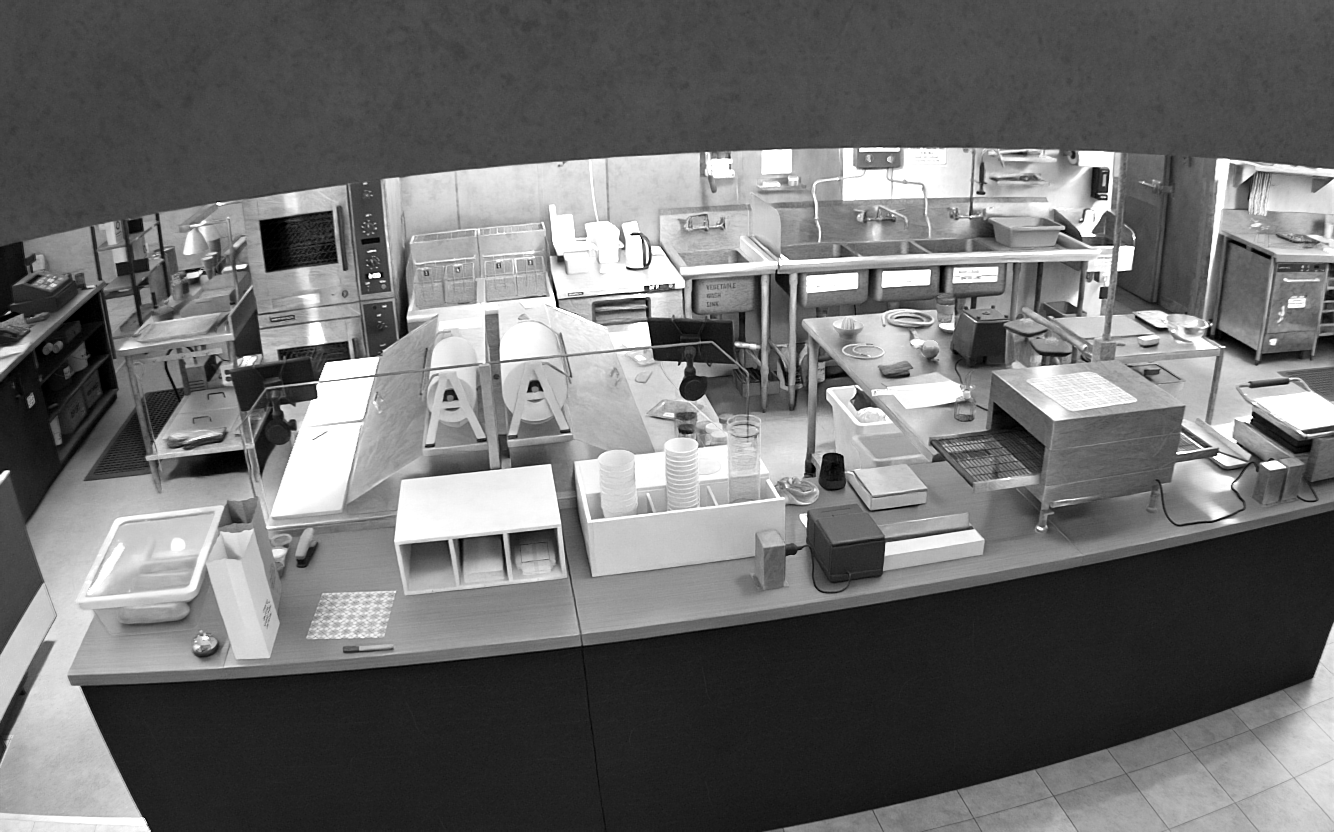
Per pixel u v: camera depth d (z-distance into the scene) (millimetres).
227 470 5298
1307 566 3166
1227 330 7149
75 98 511
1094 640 2990
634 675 2603
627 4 587
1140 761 3179
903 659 2808
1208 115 714
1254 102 719
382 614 2534
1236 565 3040
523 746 2621
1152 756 3196
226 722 2370
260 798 2499
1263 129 732
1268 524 2976
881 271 5802
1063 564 2787
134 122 532
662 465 2960
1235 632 3192
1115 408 2809
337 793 2550
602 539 2684
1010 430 3142
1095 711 3146
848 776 2966
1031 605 2849
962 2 634
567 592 2656
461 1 561
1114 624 2985
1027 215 6518
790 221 6154
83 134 523
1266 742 3184
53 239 8803
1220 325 7229
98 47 502
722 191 6026
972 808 3044
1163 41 679
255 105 552
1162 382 4867
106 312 6997
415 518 2664
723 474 2905
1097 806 3000
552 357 2874
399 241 5280
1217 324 7266
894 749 2963
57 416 5407
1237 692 3355
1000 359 4135
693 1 596
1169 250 7882
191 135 548
